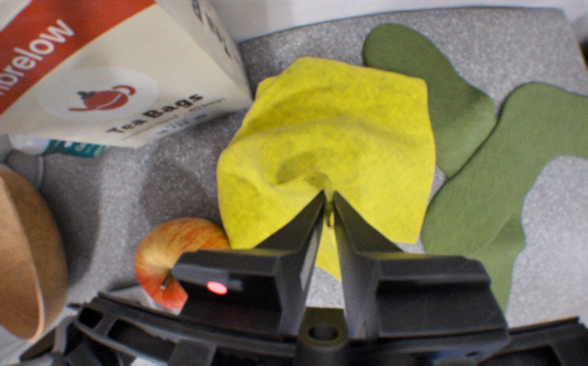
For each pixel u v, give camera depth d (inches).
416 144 6.62
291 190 5.22
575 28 7.17
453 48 6.57
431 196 7.00
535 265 6.52
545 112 6.08
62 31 2.03
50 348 3.88
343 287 3.66
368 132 5.96
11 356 8.13
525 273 6.59
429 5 6.55
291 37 7.27
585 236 6.10
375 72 6.29
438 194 6.86
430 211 6.91
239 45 7.50
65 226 9.02
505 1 5.91
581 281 6.16
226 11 5.86
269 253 2.30
